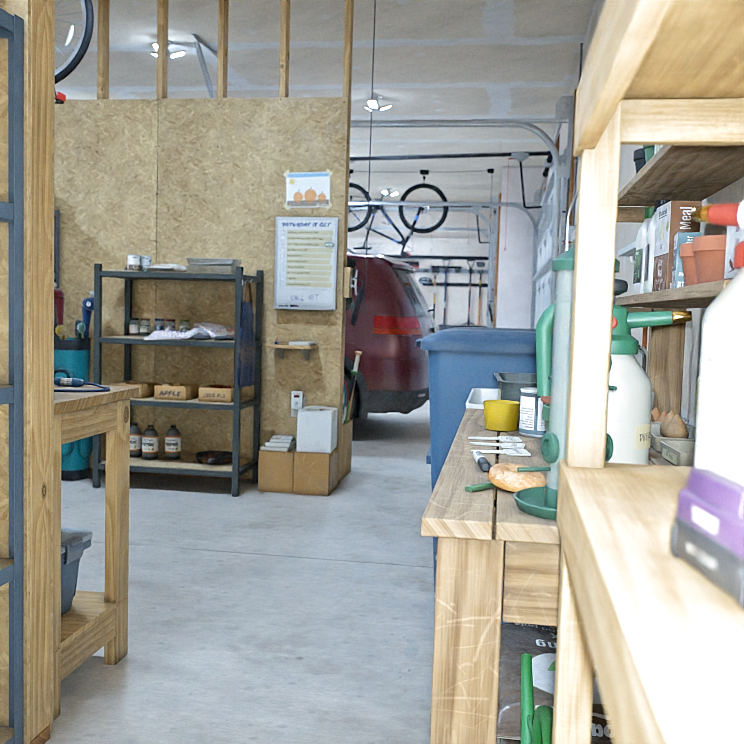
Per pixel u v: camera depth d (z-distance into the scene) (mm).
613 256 883
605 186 879
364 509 4833
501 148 10523
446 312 15631
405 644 2881
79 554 2480
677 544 560
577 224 904
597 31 706
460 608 1091
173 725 2277
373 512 4767
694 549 531
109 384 5637
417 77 7470
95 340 5128
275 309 5426
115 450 2596
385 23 6099
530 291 11797
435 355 3177
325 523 4489
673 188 1890
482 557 1082
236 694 2471
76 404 2294
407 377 7274
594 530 632
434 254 15595
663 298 1453
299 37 6470
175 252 5505
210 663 2681
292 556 3870
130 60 7210
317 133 5309
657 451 1660
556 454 1106
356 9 5834
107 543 2621
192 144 5440
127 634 2723
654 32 517
